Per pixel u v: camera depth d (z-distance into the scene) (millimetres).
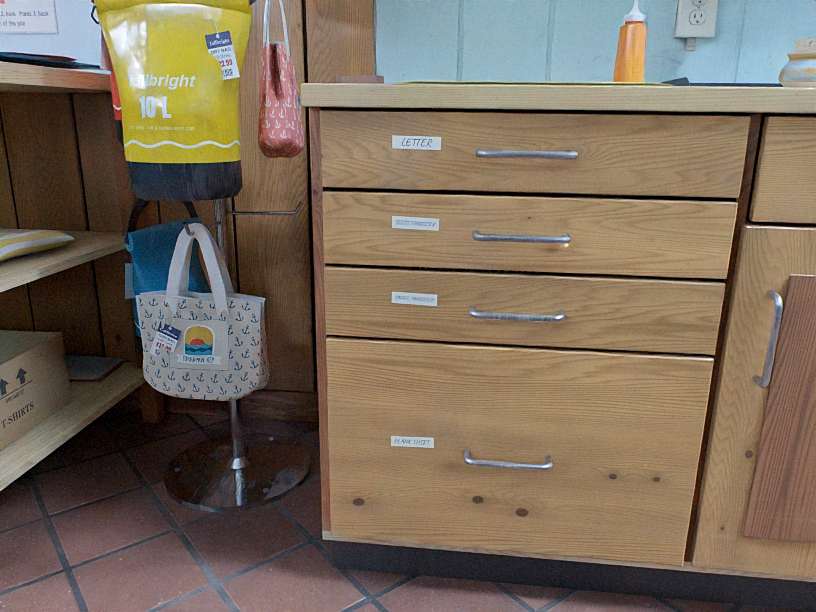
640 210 910
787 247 901
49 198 1705
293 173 1610
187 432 1723
